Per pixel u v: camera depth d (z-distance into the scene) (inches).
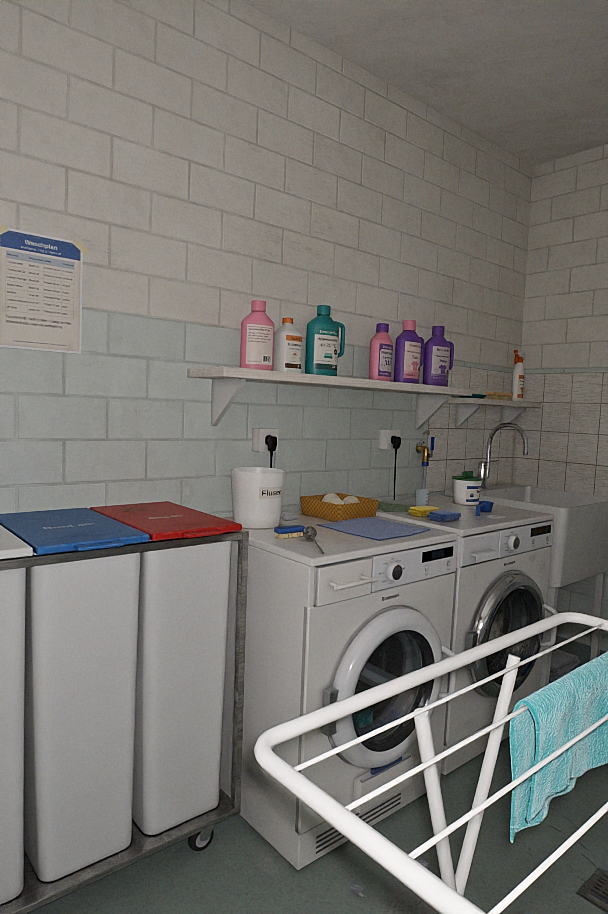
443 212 104.35
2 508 62.14
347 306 91.47
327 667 59.95
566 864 63.02
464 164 107.01
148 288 70.49
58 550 48.70
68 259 64.12
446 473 111.64
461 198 107.31
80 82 63.19
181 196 72.06
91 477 68.04
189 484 76.42
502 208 115.90
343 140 87.95
